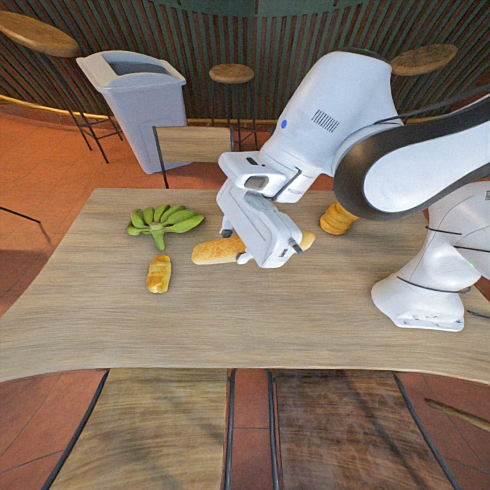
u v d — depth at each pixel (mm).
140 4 2096
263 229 365
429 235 525
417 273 568
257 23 2116
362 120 289
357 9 2105
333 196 1024
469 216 453
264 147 327
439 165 212
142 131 1972
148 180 2246
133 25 2174
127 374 853
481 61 2455
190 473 720
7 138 2557
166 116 1958
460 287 535
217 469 722
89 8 2157
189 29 2139
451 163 213
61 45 1882
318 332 669
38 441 1144
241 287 752
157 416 783
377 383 847
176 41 2201
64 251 830
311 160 309
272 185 321
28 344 649
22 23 1936
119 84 1689
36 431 1160
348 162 237
